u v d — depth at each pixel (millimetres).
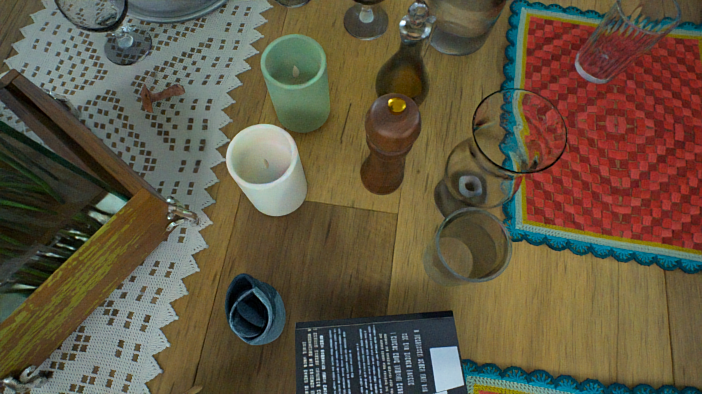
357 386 407
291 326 475
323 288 489
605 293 488
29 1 626
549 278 493
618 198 522
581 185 527
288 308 482
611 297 486
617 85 579
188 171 534
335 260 500
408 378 409
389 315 439
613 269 497
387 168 459
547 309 482
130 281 491
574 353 466
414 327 432
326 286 490
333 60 591
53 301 386
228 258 500
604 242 503
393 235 510
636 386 453
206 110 562
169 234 507
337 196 526
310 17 616
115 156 469
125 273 459
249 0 623
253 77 582
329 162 541
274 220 516
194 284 491
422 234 510
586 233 506
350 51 596
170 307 479
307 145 549
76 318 437
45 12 615
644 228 510
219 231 511
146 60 588
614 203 522
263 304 408
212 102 566
